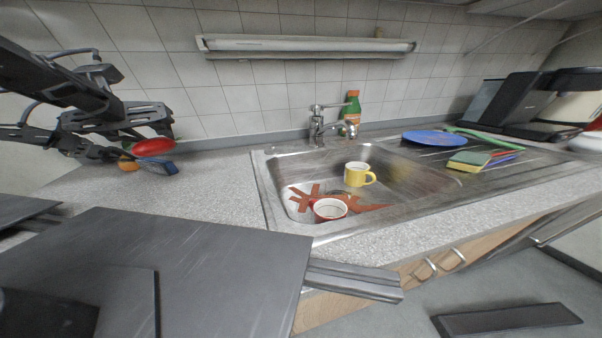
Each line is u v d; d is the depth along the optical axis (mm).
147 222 260
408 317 779
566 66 803
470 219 284
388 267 235
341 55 531
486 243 579
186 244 221
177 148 595
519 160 479
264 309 155
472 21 618
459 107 877
